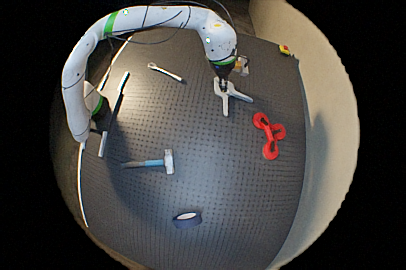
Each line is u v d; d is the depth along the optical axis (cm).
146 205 58.6
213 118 69.3
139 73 77.3
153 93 73.2
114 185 60.5
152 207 58.4
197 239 54.2
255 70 77.3
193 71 76.6
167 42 84.4
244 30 212.1
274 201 58.6
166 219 57.4
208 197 60.1
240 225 56.0
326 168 50.4
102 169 62.5
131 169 63.0
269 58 80.8
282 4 64.4
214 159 64.5
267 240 52.3
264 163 63.7
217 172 63.0
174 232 55.1
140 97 72.8
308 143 74.0
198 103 71.4
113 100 70.0
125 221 55.3
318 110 64.3
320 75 57.4
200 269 47.2
